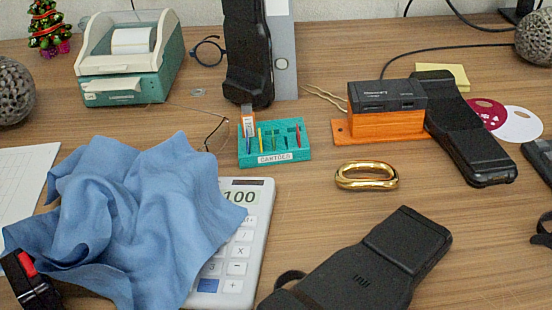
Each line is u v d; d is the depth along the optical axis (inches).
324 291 12.68
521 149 20.36
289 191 18.36
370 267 13.70
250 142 20.16
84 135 21.82
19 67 21.63
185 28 33.90
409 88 20.92
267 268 15.10
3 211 16.80
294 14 35.99
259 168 19.64
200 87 25.98
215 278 14.15
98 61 23.12
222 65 28.45
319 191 18.35
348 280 13.14
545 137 21.49
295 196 18.11
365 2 36.12
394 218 15.72
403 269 13.67
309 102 24.46
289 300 11.34
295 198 18.01
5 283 13.95
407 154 20.44
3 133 21.76
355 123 20.72
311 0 35.52
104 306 13.47
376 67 28.11
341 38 32.16
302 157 19.93
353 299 12.51
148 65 23.12
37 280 11.51
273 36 22.52
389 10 36.72
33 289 11.35
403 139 21.25
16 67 21.45
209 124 22.66
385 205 17.64
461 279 14.62
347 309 12.17
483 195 18.09
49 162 19.75
